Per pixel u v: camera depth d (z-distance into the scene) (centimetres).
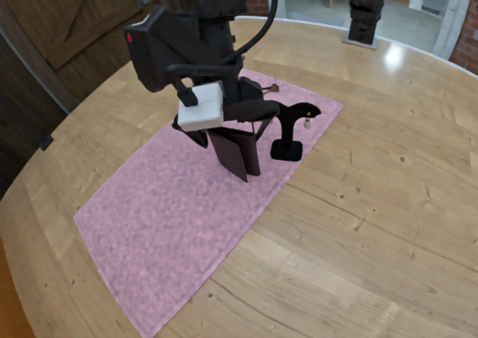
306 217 31.8
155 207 37.3
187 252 31.8
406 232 26.9
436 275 22.2
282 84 49.3
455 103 37.6
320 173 35.3
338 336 22.0
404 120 37.8
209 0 15.1
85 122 60.2
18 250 38.3
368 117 39.9
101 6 91.1
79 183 45.5
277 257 29.5
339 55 53.9
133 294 29.3
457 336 15.9
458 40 93.2
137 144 48.1
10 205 48.4
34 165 55.6
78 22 85.1
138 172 42.7
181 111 16.4
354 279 25.5
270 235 31.4
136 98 59.9
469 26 76.8
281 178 35.8
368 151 35.7
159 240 33.7
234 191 36.1
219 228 33.1
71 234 38.0
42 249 37.2
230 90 23.7
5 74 65.4
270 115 27.5
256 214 33.2
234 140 29.7
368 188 32.1
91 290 30.8
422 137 34.8
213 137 31.1
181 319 26.8
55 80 88.8
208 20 18.5
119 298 29.2
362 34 51.7
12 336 20.2
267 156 38.7
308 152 37.5
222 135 30.0
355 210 30.7
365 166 34.2
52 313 28.8
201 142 30.9
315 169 35.9
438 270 22.4
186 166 41.0
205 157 41.3
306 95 45.8
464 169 29.0
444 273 21.9
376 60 50.5
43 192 47.2
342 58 52.8
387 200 30.2
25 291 31.8
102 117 58.9
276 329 24.2
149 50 15.2
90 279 32.0
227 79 22.7
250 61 58.6
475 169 28.2
